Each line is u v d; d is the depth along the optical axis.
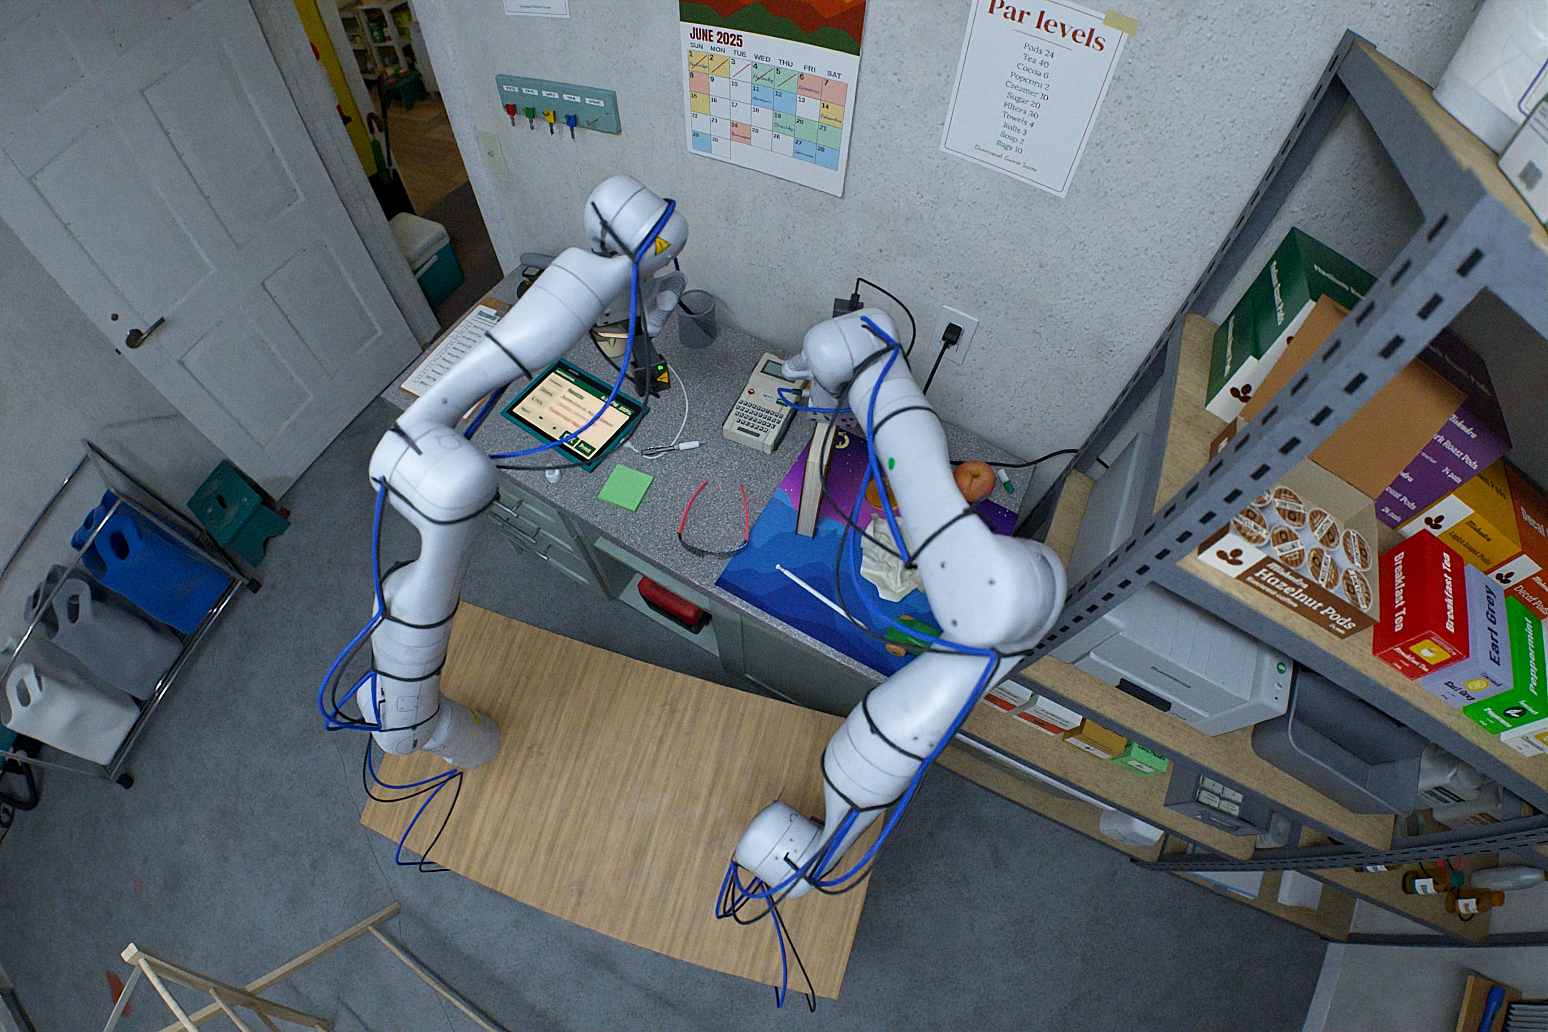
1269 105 0.483
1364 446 0.495
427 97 3.821
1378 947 1.150
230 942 1.286
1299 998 1.273
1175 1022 1.296
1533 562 0.437
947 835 1.620
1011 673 0.917
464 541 0.529
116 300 1.156
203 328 1.474
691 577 1.025
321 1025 1.153
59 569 1.266
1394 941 1.090
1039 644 0.798
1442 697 0.454
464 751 0.867
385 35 3.466
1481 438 0.413
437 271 2.480
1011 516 1.098
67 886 1.223
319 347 1.948
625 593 1.779
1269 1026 1.242
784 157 0.901
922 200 0.858
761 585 1.021
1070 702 0.897
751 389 1.168
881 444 0.563
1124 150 0.634
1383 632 0.482
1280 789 0.802
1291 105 0.467
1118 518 0.833
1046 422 1.083
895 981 1.416
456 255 2.779
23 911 1.113
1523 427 0.499
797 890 0.623
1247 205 0.569
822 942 0.846
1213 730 0.823
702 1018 1.356
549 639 1.076
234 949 1.277
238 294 1.538
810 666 1.252
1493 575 0.492
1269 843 1.396
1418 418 0.442
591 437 1.144
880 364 0.592
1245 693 0.725
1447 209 0.203
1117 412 0.943
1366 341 0.275
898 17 0.640
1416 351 0.255
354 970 1.320
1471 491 0.481
